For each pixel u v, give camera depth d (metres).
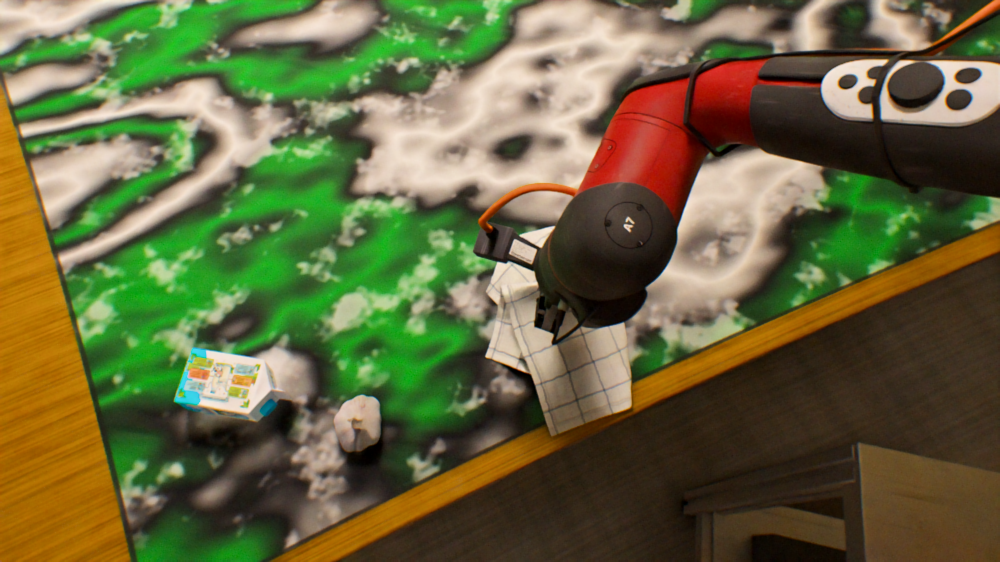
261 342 1.057
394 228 1.125
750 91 0.665
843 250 1.137
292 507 0.982
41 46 1.217
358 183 1.150
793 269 1.123
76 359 1.043
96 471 0.993
